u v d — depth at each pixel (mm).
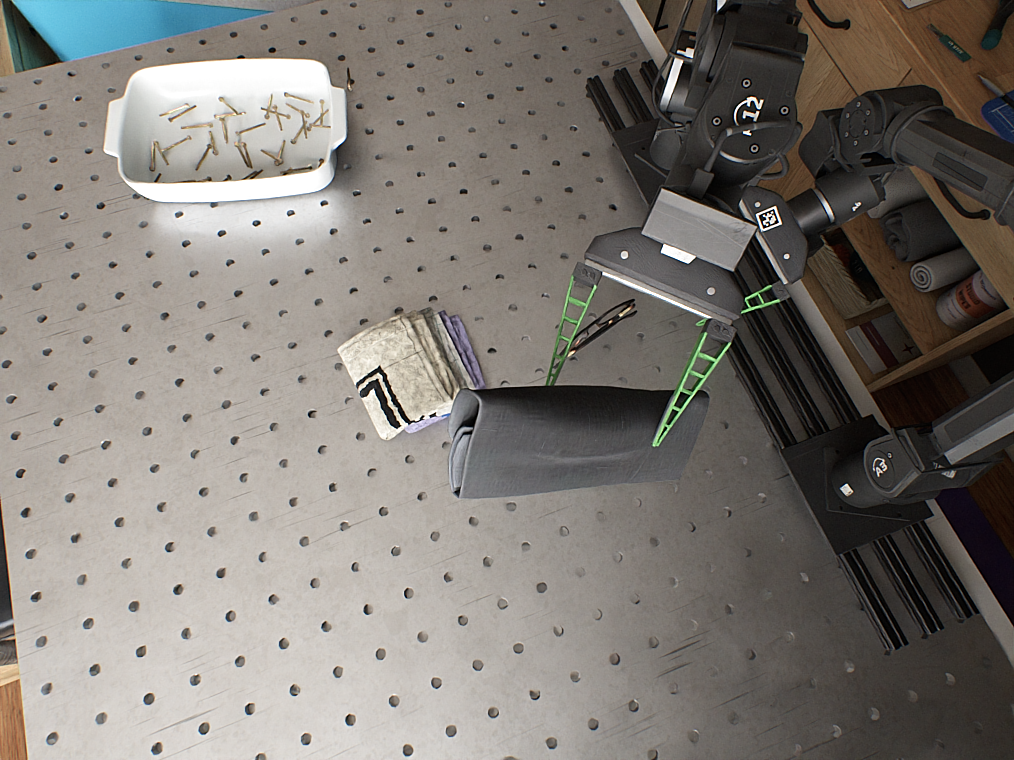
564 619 745
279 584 751
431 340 823
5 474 788
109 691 710
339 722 704
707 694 722
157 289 878
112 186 932
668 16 1740
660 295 486
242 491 787
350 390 835
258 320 865
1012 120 1128
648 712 715
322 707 709
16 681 1510
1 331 859
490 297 886
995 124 1124
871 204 689
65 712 703
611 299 889
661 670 729
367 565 761
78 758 689
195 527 771
